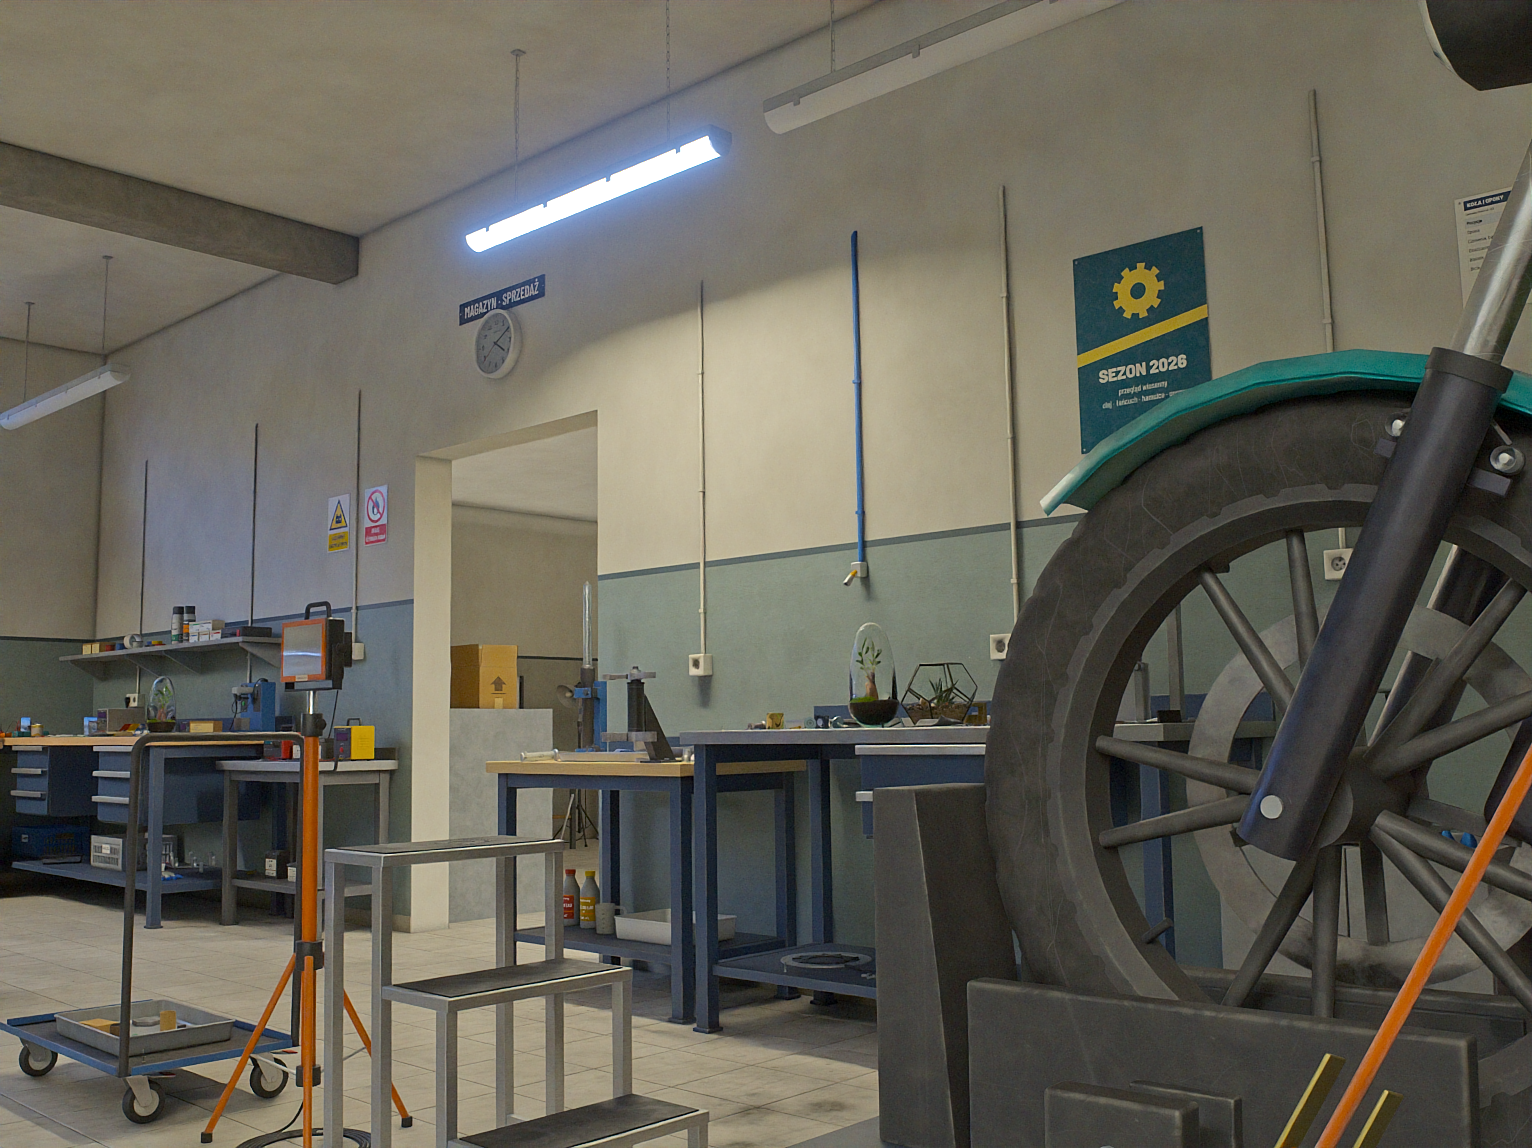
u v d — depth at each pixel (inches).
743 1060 150.66
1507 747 131.21
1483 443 36.09
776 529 196.78
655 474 214.47
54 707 343.84
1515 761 38.22
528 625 455.39
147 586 333.65
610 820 210.28
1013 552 169.45
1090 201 166.26
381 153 238.20
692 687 205.84
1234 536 41.51
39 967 213.46
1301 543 40.96
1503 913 38.58
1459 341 34.36
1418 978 28.07
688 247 213.10
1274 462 40.00
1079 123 167.99
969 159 178.69
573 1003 183.69
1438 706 38.12
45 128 224.28
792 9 192.43
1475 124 136.89
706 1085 140.15
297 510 287.29
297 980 136.56
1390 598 34.99
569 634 467.68
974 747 140.71
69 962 218.32
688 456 209.84
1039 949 43.91
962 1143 45.32
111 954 226.49
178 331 332.14
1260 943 40.79
